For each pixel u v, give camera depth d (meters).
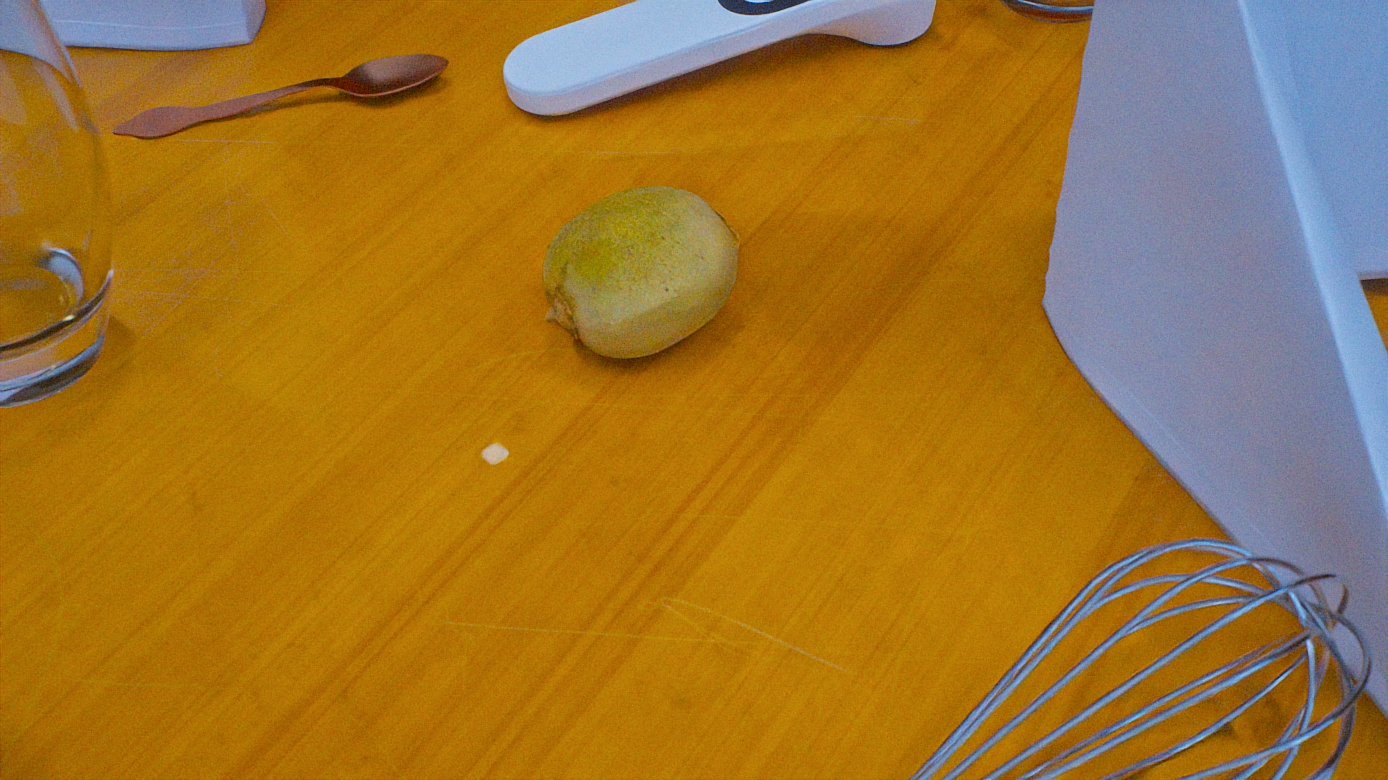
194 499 0.461
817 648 0.417
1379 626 0.386
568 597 0.431
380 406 0.486
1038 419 0.474
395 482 0.463
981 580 0.432
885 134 0.578
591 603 0.430
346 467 0.468
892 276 0.522
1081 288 0.472
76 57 0.629
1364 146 0.472
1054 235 0.491
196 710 0.409
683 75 0.608
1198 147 0.395
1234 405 0.423
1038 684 0.407
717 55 0.588
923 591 0.430
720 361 0.496
